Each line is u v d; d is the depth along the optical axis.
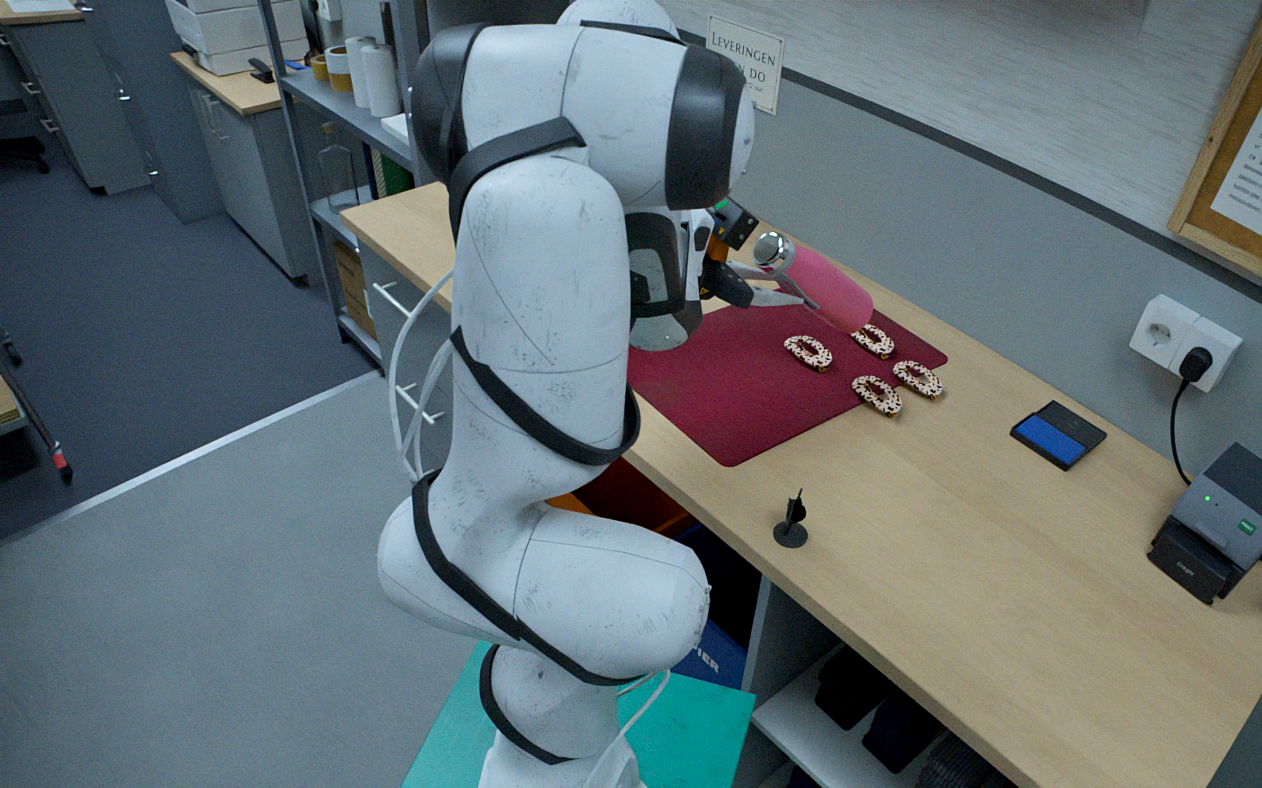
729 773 0.895
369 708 1.830
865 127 1.385
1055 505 1.173
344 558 2.111
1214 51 0.939
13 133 3.771
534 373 0.459
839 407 1.262
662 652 0.577
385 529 0.588
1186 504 1.068
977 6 1.128
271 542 2.119
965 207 1.329
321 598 2.017
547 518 0.588
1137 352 1.236
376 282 1.643
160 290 2.884
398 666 1.914
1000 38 1.131
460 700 0.917
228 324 2.765
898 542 1.088
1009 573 1.073
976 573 1.066
